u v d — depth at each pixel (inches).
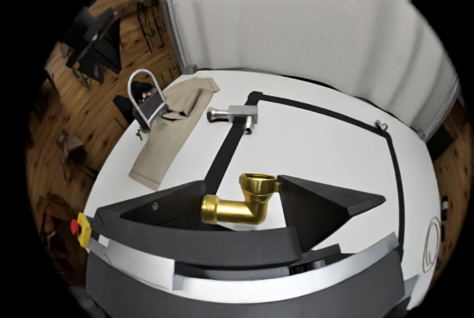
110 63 3.87
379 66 10.16
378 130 11.83
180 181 9.72
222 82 17.10
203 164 10.43
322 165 9.91
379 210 7.38
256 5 9.97
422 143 10.61
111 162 11.06
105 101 28.54
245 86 16.12
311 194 2.12
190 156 10.88
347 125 12.16
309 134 11.57
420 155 9.48
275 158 10.43
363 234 6.73
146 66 40.44
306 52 14.00
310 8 8.43
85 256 16.32
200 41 16.31
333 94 15.26
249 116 11.62
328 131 11.73
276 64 16.74
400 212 6.73
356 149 10.54
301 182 3.01
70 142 13.21
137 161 10.79
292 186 3.17
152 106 12.06
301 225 2.54
